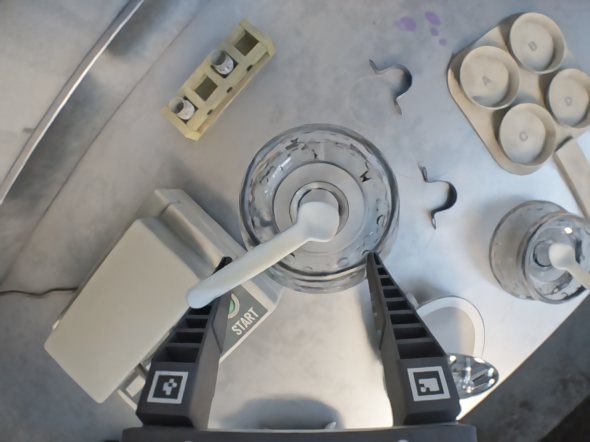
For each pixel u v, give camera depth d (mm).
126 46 341
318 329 424
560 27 354
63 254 444
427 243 401
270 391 440
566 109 361
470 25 366
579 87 356
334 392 433
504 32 360
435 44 373
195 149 411
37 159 354
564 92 359
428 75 378
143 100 410
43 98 315
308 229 216
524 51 358
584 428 1315
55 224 440
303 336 427
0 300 466
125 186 424
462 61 369
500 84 366
